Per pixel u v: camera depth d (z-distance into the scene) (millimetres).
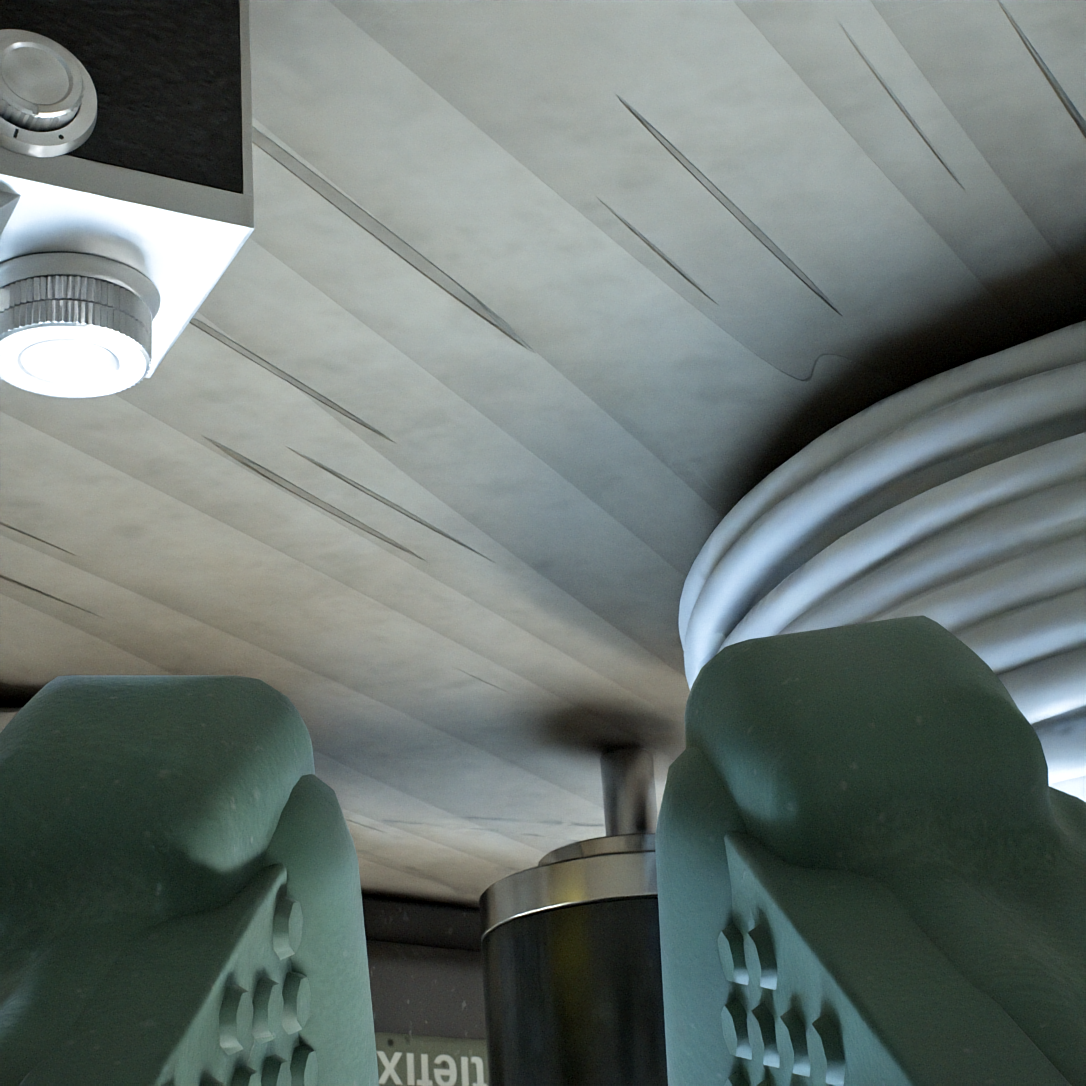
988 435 229
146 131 158
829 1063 89
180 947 95
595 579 310
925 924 92
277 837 103
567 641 334
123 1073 85
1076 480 220
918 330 244
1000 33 192
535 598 316
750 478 280
